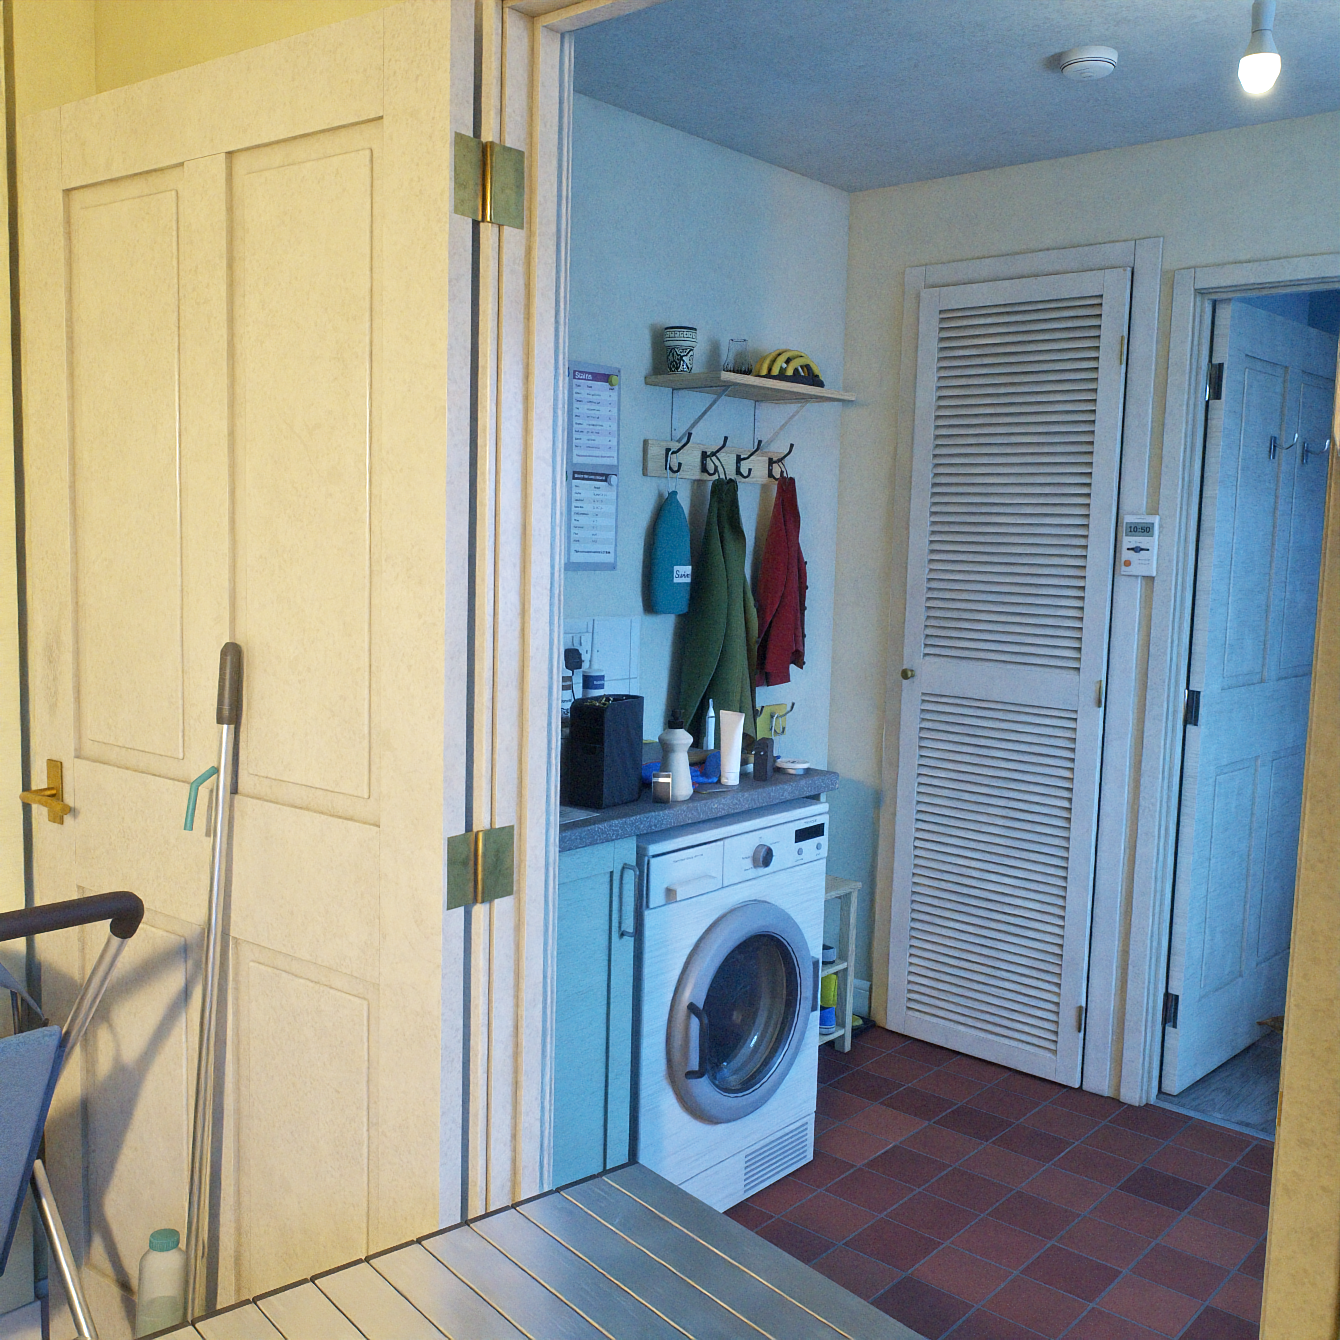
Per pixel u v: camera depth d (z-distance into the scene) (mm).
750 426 3559
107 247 1911
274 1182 1831
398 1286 1291
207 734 1843
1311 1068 1010
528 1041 1699
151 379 1870
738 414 3516
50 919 1401
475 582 1612
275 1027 1805
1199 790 3381
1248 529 3462
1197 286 3170
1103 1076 3449
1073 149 3314
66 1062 1635
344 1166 1738
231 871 1831
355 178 1596
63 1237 1764
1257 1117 3356
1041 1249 2710
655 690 3367
